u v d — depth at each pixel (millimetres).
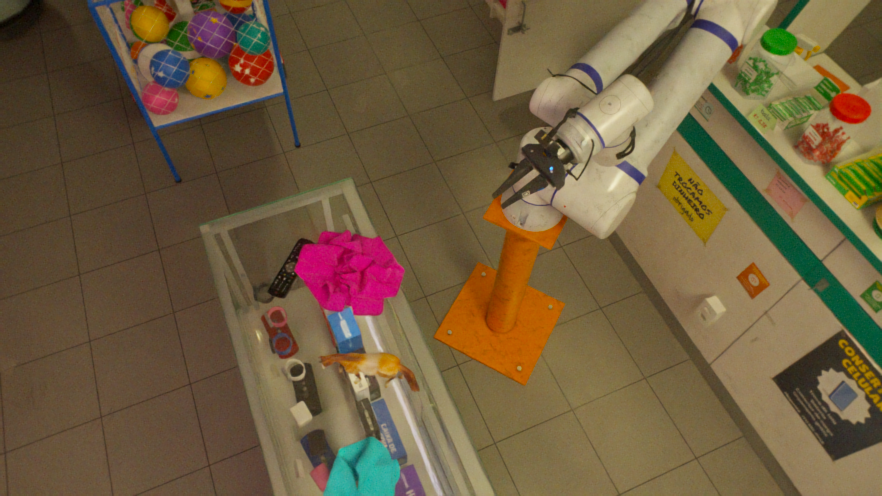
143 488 2341
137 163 3158
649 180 2497
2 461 2387
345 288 1640
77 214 2989
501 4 3652
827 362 1950
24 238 2913
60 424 2463
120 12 3053
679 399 2552
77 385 2546
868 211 1730
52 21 3712
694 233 2344
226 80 2745
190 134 3266
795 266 1944
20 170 3123
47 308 2726
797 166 1812
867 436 1903
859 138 1848
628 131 1377
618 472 2396
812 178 1789
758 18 1609
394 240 2938
